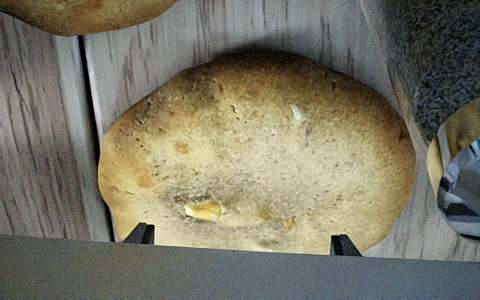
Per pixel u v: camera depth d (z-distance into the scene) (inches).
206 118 10.06
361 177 10.71
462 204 7.09
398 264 6.16
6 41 9.79
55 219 11.62
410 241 12.31
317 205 10.99
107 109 10.50
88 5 8.97
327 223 11.16
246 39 9.98
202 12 9.72
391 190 10.99
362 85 10.21
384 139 10.48
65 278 5.67
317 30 9.96
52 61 10.01
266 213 10.98
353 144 10.41
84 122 10.62
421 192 11.71
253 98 9.93
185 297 5.52
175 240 11.27
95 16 9.11
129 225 11.18
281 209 10.97
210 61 9.96
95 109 10.52
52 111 10.47
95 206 11.51
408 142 10.68
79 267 5.84
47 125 10.60
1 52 9.88
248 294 5.61
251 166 10.47
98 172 10.75
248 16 9.79
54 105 10.41
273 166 10.48
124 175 10.56
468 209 7.07
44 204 11.43
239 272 5.92
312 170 10.55
